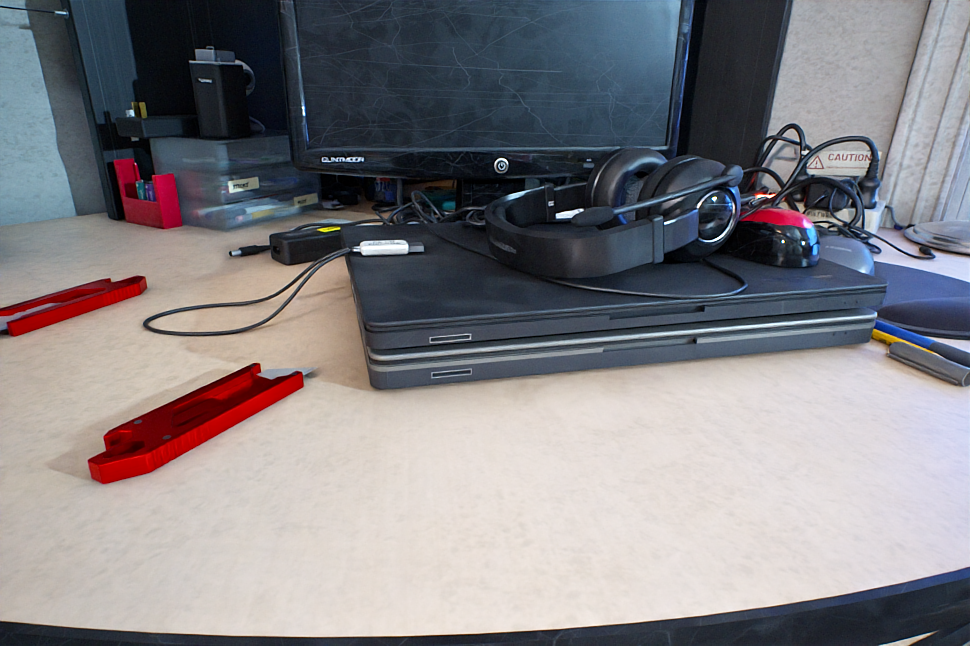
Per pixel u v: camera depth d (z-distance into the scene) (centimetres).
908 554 26.6
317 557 25.3
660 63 76.7
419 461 31.8
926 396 40.0
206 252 67.2
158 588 23.8
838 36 86.1
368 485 29.8
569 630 22.3
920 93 81.6
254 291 55.7
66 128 80.2
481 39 70.0
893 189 86.0
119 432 31.9
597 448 33.3
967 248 72.7
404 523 27.4
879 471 32.1
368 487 29.7
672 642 22.6
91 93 74.2
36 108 77.3
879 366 44.1
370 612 22.9
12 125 75.9
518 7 70.0
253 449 32.5
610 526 27.5
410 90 69.6
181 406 34.5
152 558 25.2
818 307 44.5
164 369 40.9
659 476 31.1
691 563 25.6
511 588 24.1
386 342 36.5
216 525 27.1
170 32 79.5
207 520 27.3
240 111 76.4
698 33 88.7
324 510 28.1
